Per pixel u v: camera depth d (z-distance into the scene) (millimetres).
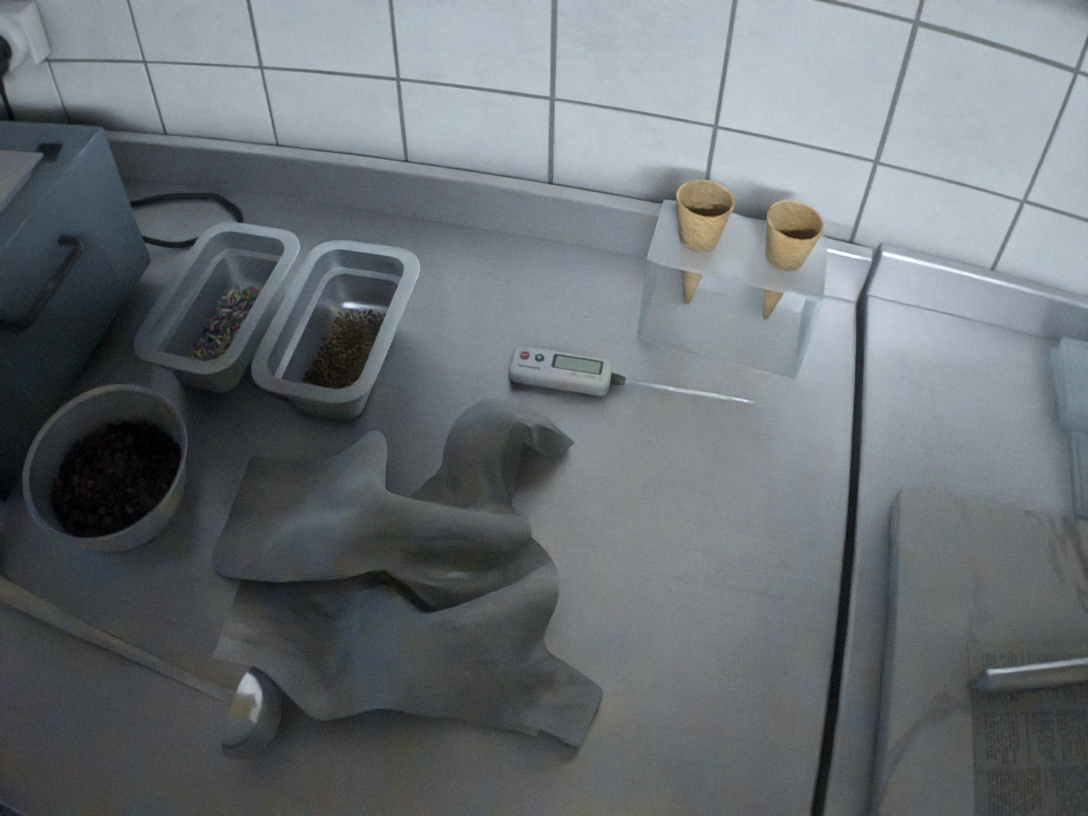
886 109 720
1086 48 607
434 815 580
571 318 849
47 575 680
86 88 920
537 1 730
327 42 811
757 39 705
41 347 723
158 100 914
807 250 720
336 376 791
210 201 954
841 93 722
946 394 799
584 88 791
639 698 634
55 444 698
